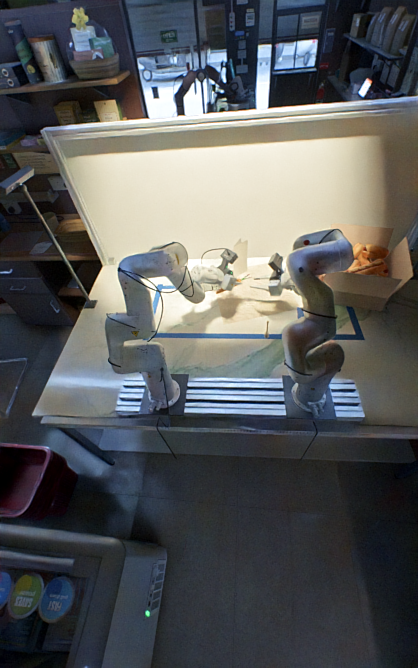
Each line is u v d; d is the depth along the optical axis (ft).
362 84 11.718
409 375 3.741
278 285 3.959
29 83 5.091
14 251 6.581
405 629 4.192
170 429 3.646
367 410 3.492
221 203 4.803
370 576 4.588
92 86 4.875
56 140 4.171
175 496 5.547
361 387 3.690
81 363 4.310
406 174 4.276
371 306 4.449
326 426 3.419
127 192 4.754
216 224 5.113
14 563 2.803
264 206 4.798
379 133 3.895
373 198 4.583
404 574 4.570
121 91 5.420
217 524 5.202
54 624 3.120
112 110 5.179
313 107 3.644
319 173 4.340
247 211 4.886
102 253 5.611
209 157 4.260
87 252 6.304
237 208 4.855
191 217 5.036
